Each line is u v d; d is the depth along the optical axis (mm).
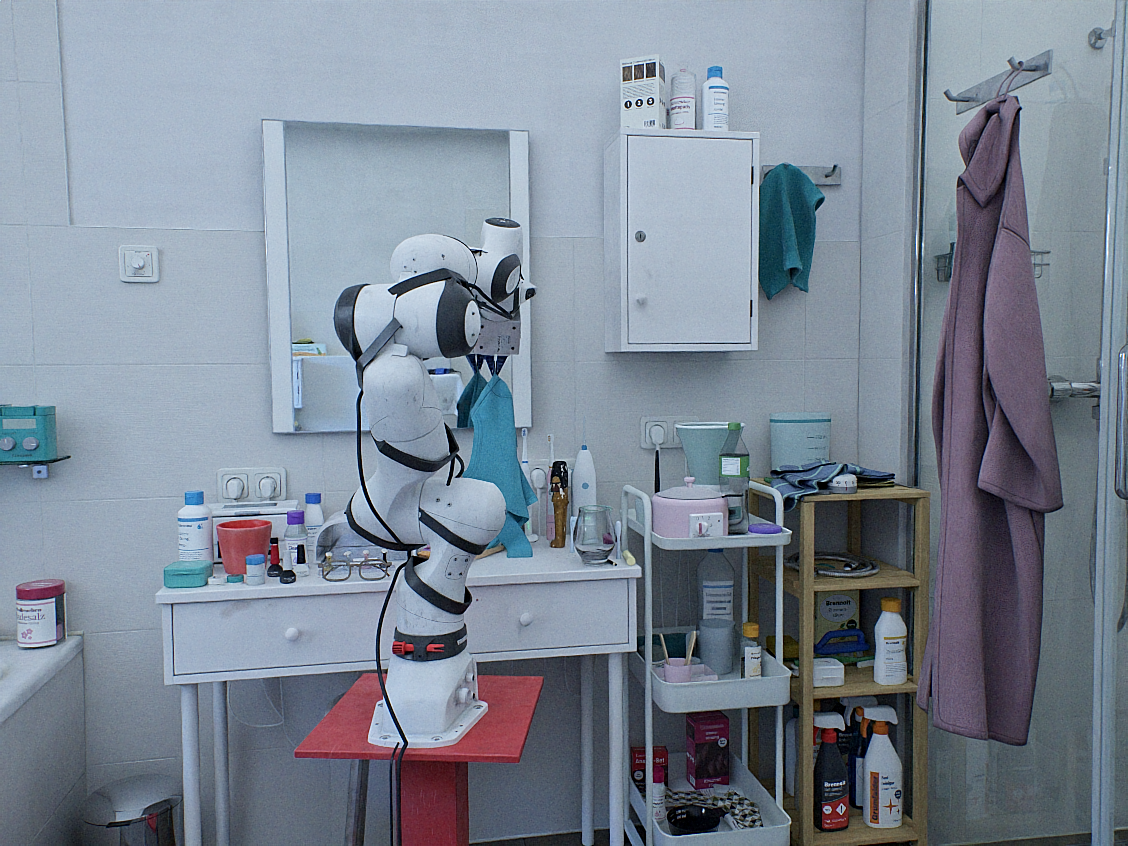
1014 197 1698
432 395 1347
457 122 2160
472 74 2159
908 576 2118
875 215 2283
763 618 2371
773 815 2061
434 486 1472
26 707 1760
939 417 1832
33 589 1947
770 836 1947
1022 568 1738
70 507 2050
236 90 2067
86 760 2090
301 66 2089
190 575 1722
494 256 1700
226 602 1720
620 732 1907
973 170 1736
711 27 2258
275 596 1724
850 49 2327
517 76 2179
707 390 2305
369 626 1771
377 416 1328
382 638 1777
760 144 2299
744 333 2137
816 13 2304
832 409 2370
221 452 2100
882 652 2085
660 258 2089
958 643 1736
